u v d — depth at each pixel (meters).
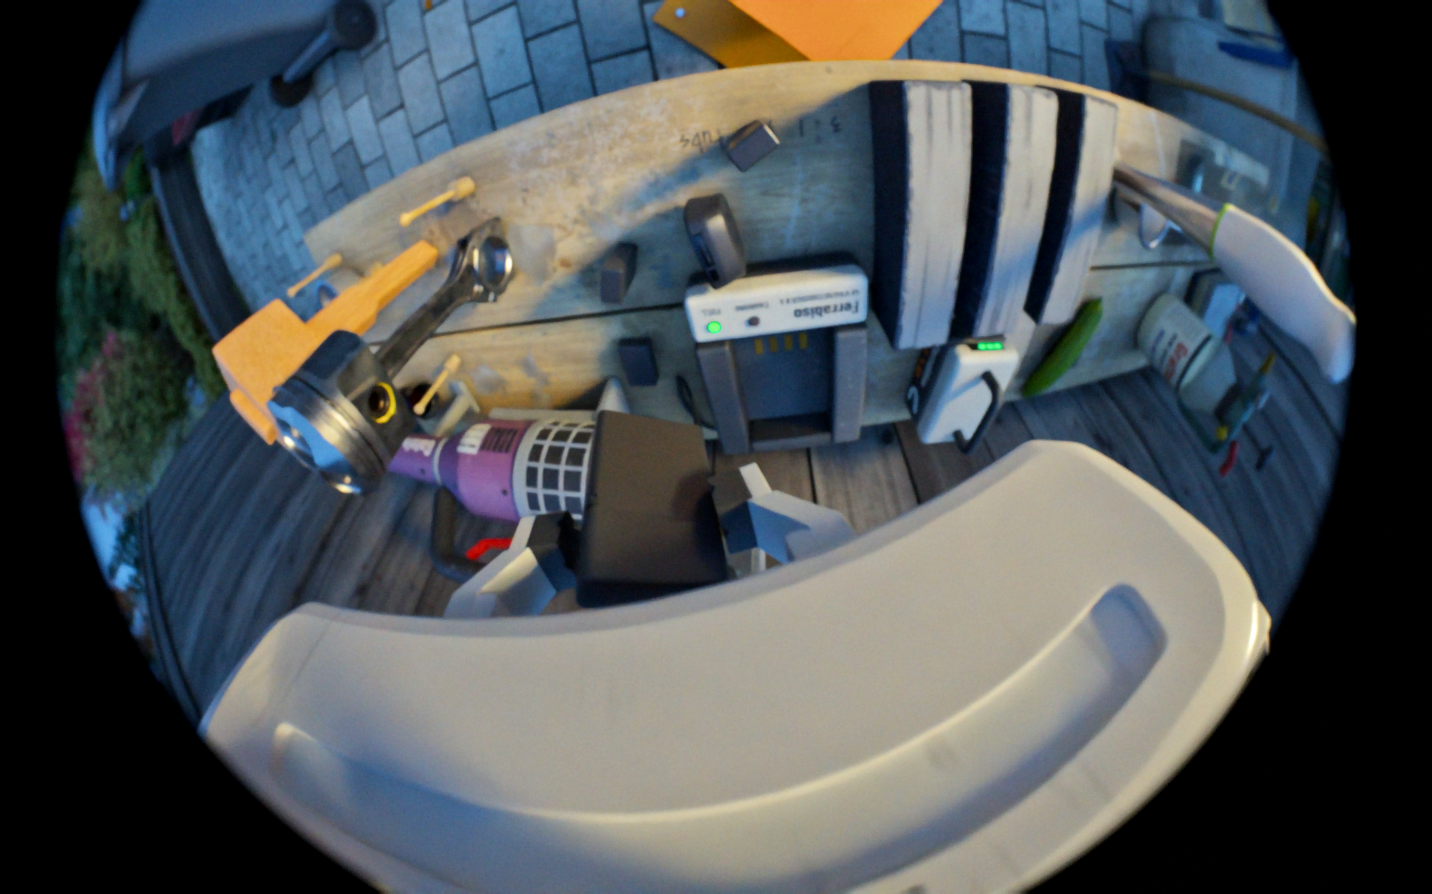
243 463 0.623
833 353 0.358
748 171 0.329
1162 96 0.434
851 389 0.377
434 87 0.798
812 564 0.054
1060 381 0.441
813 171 0.324
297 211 1.021
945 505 0.056
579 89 0.826
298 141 0.840
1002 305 0.294
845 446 0.524
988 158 0.243
